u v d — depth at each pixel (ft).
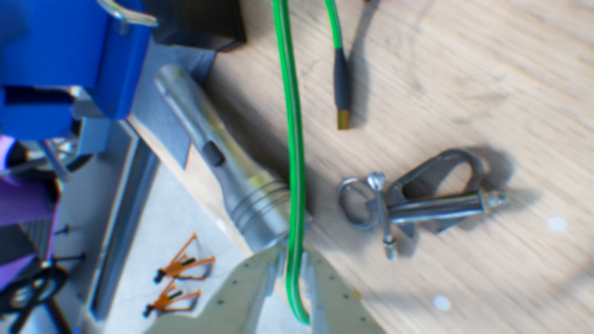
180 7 0.629
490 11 0.500
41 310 9.183
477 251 0.559
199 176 0.953
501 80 0.505
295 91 0.383
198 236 5.780
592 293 0.479
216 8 0.711
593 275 0.475
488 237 0.546
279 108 0.754
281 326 4.933
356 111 0.648
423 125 0.579
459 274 0.581
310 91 0.701
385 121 0.617
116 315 8.149
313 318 0.340
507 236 0.530
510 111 0.504
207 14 0.686
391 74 0.598
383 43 0.599
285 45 0.376
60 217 7.656
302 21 0.687
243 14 0.774
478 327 0.576
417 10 0.558
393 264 0.649
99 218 6.497
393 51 0.591
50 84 1.010
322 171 0.712
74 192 7.001
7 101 0.973
